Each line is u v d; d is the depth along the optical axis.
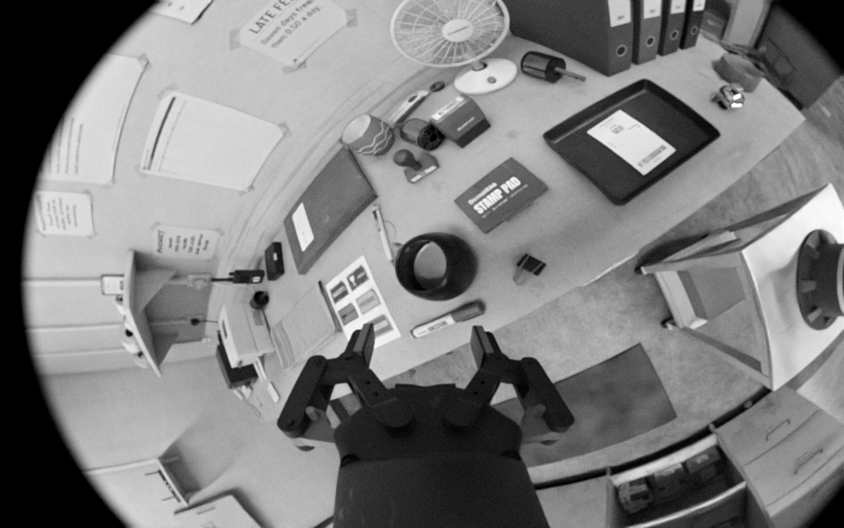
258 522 0.428
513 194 0.321
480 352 0.157
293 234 0.539
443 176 0.384
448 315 0.363
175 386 0.660
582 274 0.303
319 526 0.665
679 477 0.550
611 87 0.263
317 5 0.121
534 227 0.328
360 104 0.397
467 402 0.099
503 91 0.338
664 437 0.772
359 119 0.378
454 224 0.375
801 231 0.155
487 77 0.323
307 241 0.507
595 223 0.295
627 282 0.910
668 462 0.657
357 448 0.073
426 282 0.381
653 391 0.829
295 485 0.843
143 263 0.296
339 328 0.477
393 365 0.426
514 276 0.311
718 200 0.707
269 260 0.585
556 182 0.313
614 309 0.931
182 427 0.539
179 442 0.455
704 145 0.210
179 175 0.245
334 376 0.121
